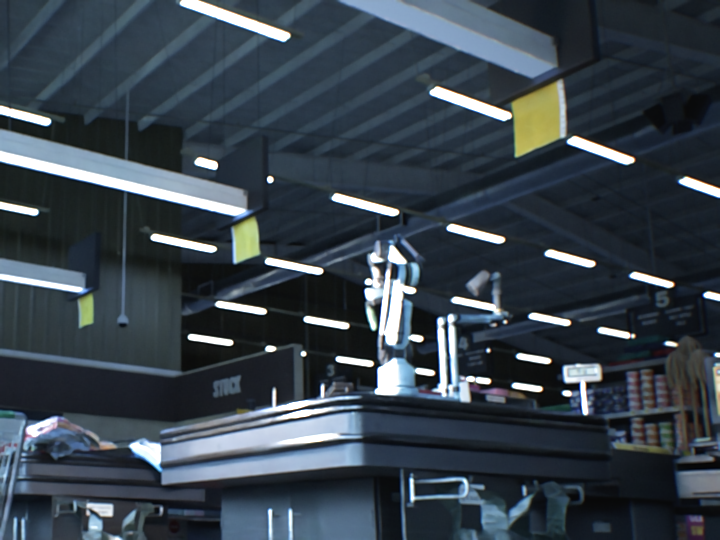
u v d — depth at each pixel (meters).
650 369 7.778
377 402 2.341
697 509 3.502
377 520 2.626
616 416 7.846
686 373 7.082
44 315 14.295
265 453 2.645
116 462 4.225
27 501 4.698
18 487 4.083
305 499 2.883
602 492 3.401
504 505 2.236
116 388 14.607
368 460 2.310
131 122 15.773
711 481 3.234
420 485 2.371
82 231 14.904
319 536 2.807
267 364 13.100
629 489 3.469
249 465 2.727
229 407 13.761
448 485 2.306
